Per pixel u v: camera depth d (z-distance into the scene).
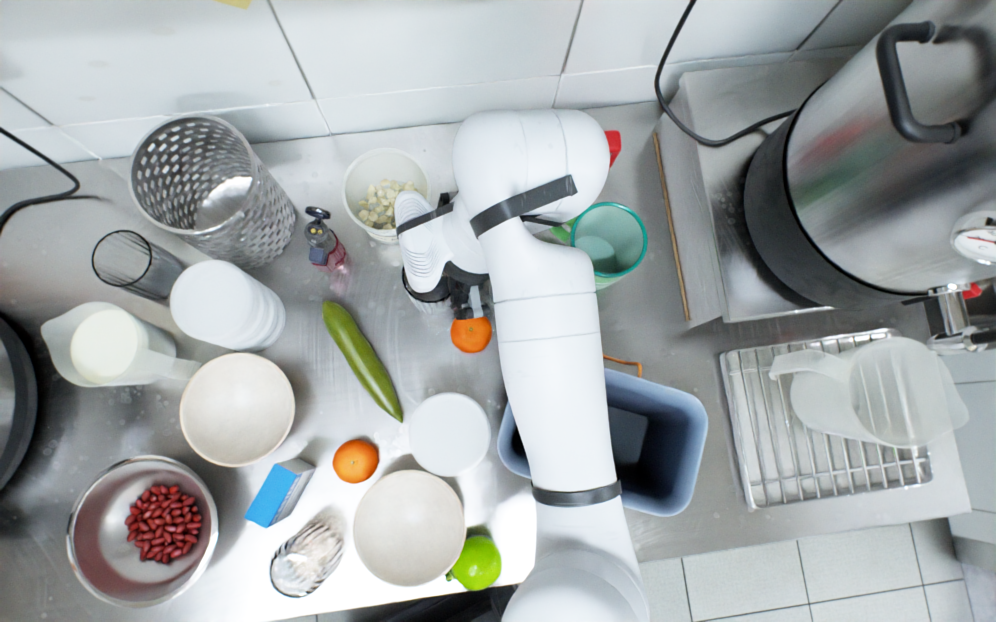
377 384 0.779
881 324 0.852
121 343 0.720
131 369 0.699
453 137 0.863
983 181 0.425
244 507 0.780
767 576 1.595
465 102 0.828
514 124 0.406
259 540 0.775
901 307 0.857
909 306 0.858
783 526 0.807
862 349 0.741
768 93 0.758
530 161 0.404
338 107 0.798
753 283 0.722
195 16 0.596
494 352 0.823
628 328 0.836
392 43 0.679
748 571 1.595
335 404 0.804
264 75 0.706
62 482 0.775
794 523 0.808
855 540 1.619
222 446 0.759
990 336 0.540
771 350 0.820
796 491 0.810
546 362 0.405
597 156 0.416
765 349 0.834
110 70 0.660
